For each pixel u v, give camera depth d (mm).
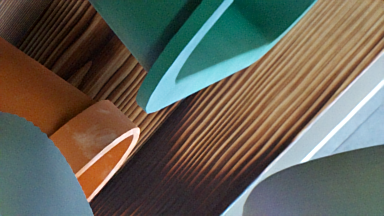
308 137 478
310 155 480
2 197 52
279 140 465
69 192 59
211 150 480
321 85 453
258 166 472
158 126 484
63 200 57
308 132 477
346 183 91
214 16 219
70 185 61
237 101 470
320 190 92
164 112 479
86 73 492
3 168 56
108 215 509
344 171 93
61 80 410
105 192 507
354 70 446
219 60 309
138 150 495
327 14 446
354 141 521
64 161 66
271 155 468
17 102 385
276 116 464
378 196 87
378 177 89
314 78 453
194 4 224
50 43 498
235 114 472
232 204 481
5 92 387
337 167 94
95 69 490
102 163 456
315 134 476
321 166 96
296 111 460
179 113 483
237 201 498
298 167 99
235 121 472
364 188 89
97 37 487
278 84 461
